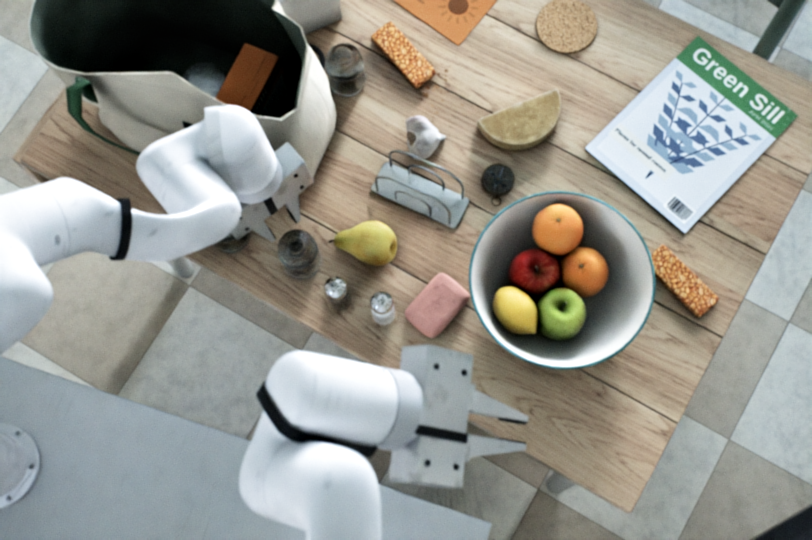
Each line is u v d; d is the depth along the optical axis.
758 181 1.687
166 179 1.248
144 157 1.266
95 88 1.505
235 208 1.252
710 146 1.701
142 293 2.455
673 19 1.770
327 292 1.578
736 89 1.726
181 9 1.689
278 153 1.409
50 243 1.137
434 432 1.015
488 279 1.617
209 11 1.703
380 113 1.742
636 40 1.762
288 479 0.900
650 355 1.618
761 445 2.313
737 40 2.577
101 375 2.406
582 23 1.767
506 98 1.742
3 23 2.659
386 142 1.728
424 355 1.033
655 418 1.592
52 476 1.607
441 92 1.749
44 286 1.090
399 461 1.027
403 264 1.671
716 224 1.671
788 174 1.689
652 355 1.618
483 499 2.302
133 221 1.176
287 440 0.943
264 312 2.433
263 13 1.583
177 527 1.580
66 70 1.471
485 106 1.739
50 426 1.628
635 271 1.596
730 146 1.700
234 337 2.419
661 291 1.644
